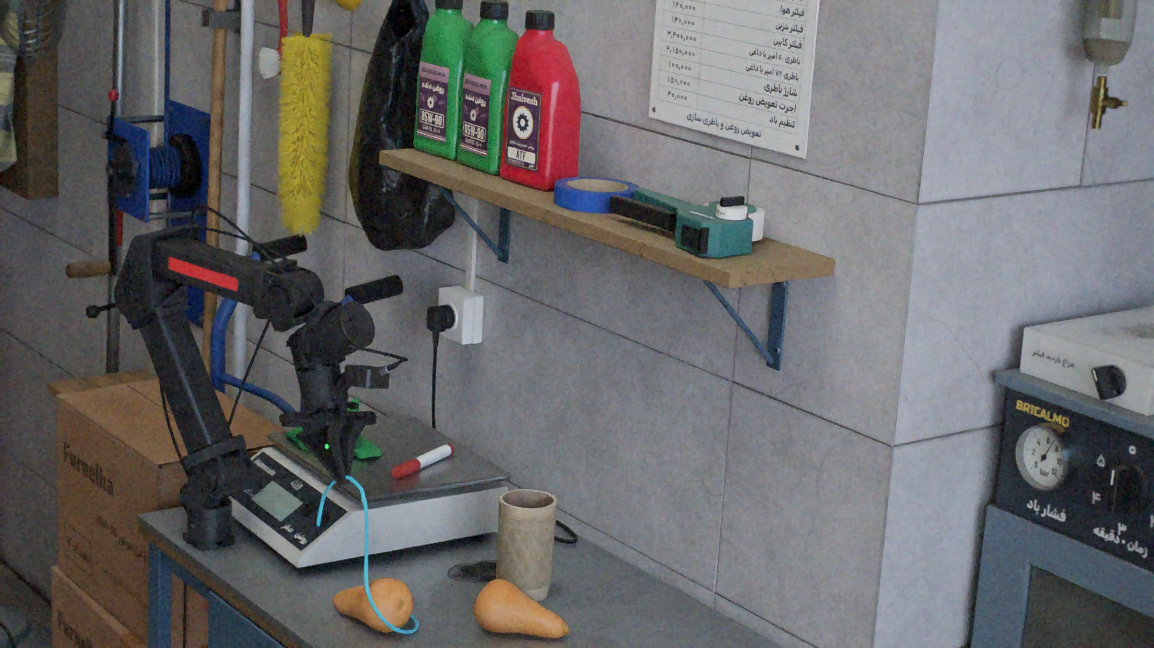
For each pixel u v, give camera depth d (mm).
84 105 4151
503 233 2946
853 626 2434
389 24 3038
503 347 2987
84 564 3200
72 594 3231
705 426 2624
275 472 2848
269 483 2830
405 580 2672
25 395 4587
